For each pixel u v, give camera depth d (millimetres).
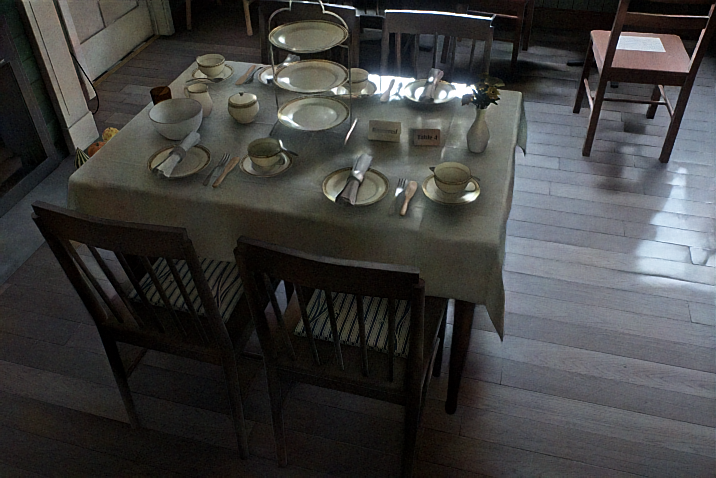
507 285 2366
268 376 1572
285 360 1535
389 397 1509
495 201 1527
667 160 2973
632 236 2573
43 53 2721
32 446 1869
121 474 1796
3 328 2237
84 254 2541
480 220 1471
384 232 1463
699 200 2754
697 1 2498
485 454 1828
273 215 1523
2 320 2267
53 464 1823
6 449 1862
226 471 1799
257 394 2004
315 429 1902
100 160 1699
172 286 1707
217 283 1714
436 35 2193
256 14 4562
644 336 2163
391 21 2192
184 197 1570
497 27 4301
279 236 1552
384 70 2292
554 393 1987
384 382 1480
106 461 1829
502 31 4246
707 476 1760
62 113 2903
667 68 2750
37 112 2776
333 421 1923
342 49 2305
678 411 1927
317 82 1686
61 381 2053
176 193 1576
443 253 1454
